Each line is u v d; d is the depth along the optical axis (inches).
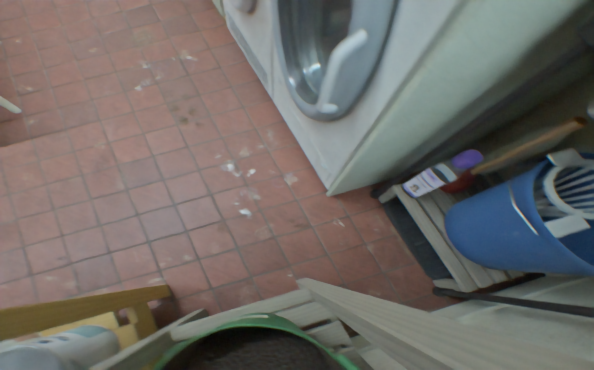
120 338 21.29
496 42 11.16
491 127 23.56
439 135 21.43
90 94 37.29
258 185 33.22
